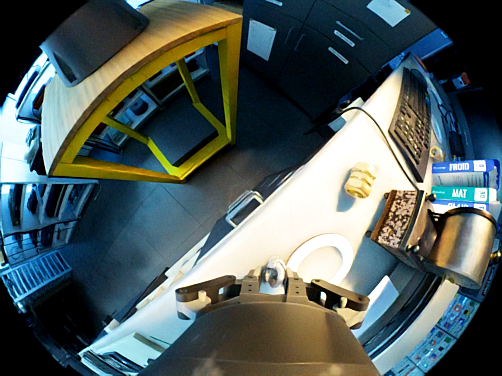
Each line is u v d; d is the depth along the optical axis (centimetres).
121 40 9.8
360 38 25.1
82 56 6.6
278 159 107.9
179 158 77.8
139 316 16.3
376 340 12.5
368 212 18.3
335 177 17.5
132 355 14.1
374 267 19.2
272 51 66.7
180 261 94.5
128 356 14.0
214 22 13.0
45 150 11.0
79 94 11.5
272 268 14.6
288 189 17.6
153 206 101.4
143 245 101.6
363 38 25.0
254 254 17.0
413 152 17.0
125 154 97.1
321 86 69.5
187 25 12.6
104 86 12.2
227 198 106.0
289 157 108.5
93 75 11.5
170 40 12.7
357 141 17.7
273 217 17.0
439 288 7.6
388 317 14.3
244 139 105.2
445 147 22.2
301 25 37.4
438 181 19.4
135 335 15.0
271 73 87.7
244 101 103.7
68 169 16.5
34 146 22.2
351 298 6.9
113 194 97.4
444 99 21.4
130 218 99.8
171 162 77.5
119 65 12.1
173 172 87.5
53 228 61.1
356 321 5.6
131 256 100.7
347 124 19.3
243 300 7.0
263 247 17.1
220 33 16.2
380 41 20.6
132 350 14.1
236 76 33.4
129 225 99.9
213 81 100.6
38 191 41.0
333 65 50.4
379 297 13.1
